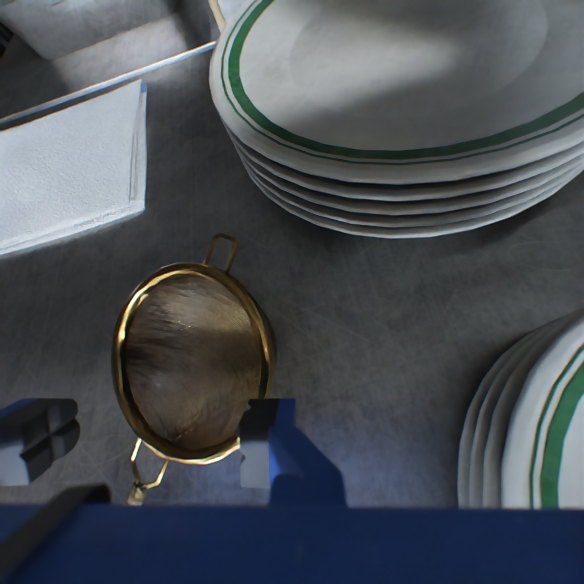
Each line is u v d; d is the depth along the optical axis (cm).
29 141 30.0
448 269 16.1
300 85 17.1
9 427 7.2
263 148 13.8
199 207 21.9
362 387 14.5
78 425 9.0
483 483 9.0
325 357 15.5
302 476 5.2
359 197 13.1
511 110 12.6
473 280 15.5
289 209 17.5
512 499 7.6
